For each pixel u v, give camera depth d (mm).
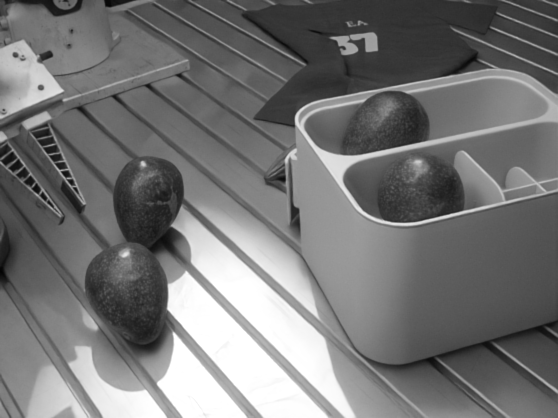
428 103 785
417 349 672
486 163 722
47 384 679
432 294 638
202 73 1163
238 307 750
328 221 687
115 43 1214
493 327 689
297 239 832
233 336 719
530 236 637
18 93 756
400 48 1205
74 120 1060
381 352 673
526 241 639
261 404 654
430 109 790
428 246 605
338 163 672
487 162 722
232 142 999
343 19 1305
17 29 1111
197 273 799
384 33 1253
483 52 1190
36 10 1093
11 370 694
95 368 693
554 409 638
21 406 660
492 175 731
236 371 684
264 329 725
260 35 1269
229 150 1003
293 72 1155
